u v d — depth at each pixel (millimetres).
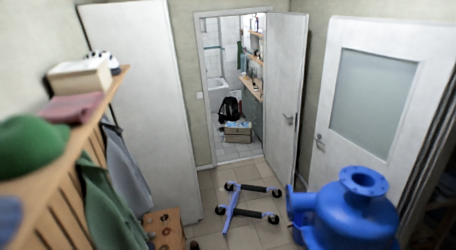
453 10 1118
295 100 2306
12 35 875
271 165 3339
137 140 2002
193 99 2910
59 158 643
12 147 570
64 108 903
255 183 3128
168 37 1678
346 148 1827
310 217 1480
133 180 1691
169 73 1798
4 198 509
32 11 1027
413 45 1220
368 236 1087
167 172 2226
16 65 870
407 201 1510
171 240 1955
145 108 1886
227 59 4995
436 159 1332
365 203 1165
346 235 1123
